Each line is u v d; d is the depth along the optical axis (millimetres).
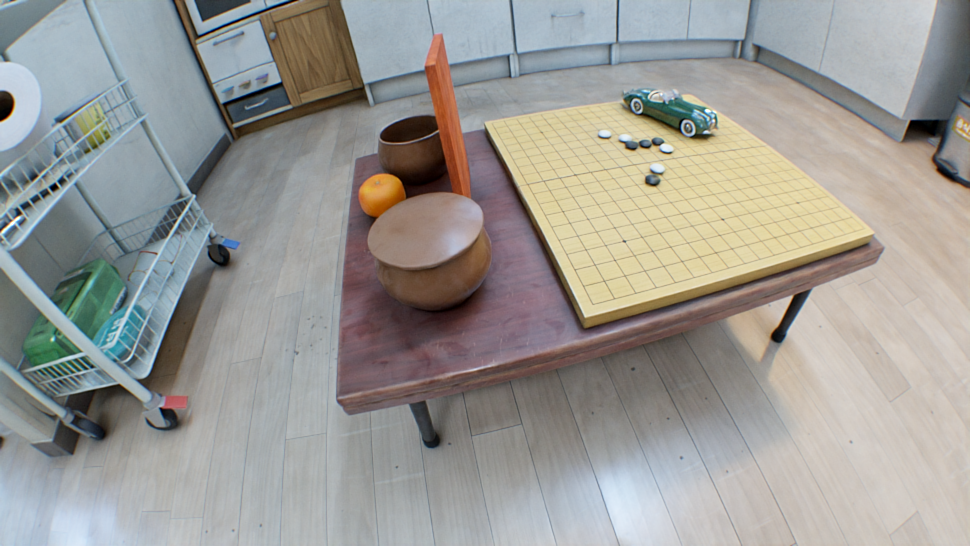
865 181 849
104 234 800
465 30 1394
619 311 348
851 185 841
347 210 1003
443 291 346
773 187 443
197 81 1336
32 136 318
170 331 779
